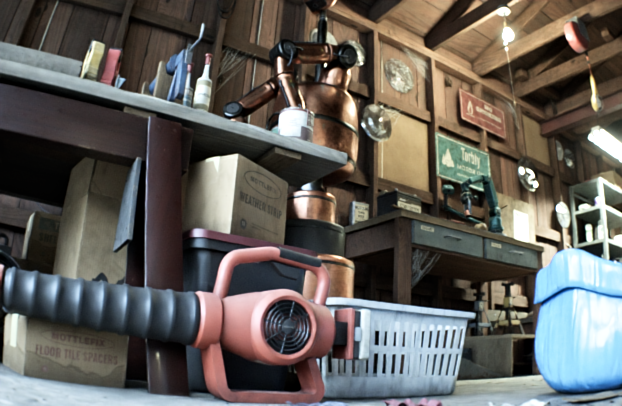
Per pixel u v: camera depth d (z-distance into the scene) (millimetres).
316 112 2092
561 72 4258
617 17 4043
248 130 1410
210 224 1283
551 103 5012
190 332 974
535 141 4841
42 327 903
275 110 2210
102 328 909
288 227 2020
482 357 3158
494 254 3036
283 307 1063
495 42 4278
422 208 3757
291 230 2009
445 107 4176
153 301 948
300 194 2091
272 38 3386
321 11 2484
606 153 5665
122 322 914
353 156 2181
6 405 475
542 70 4479
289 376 1450
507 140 4572
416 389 1409
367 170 3528
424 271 3384
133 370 1283
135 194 1162
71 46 2630
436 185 3773
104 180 1409
